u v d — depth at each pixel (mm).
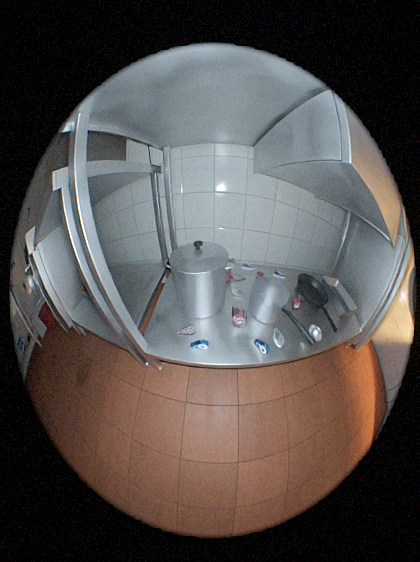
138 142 365
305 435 235
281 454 212
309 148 94
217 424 365
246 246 790
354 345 453
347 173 55
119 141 240
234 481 160
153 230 743
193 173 539
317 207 535
